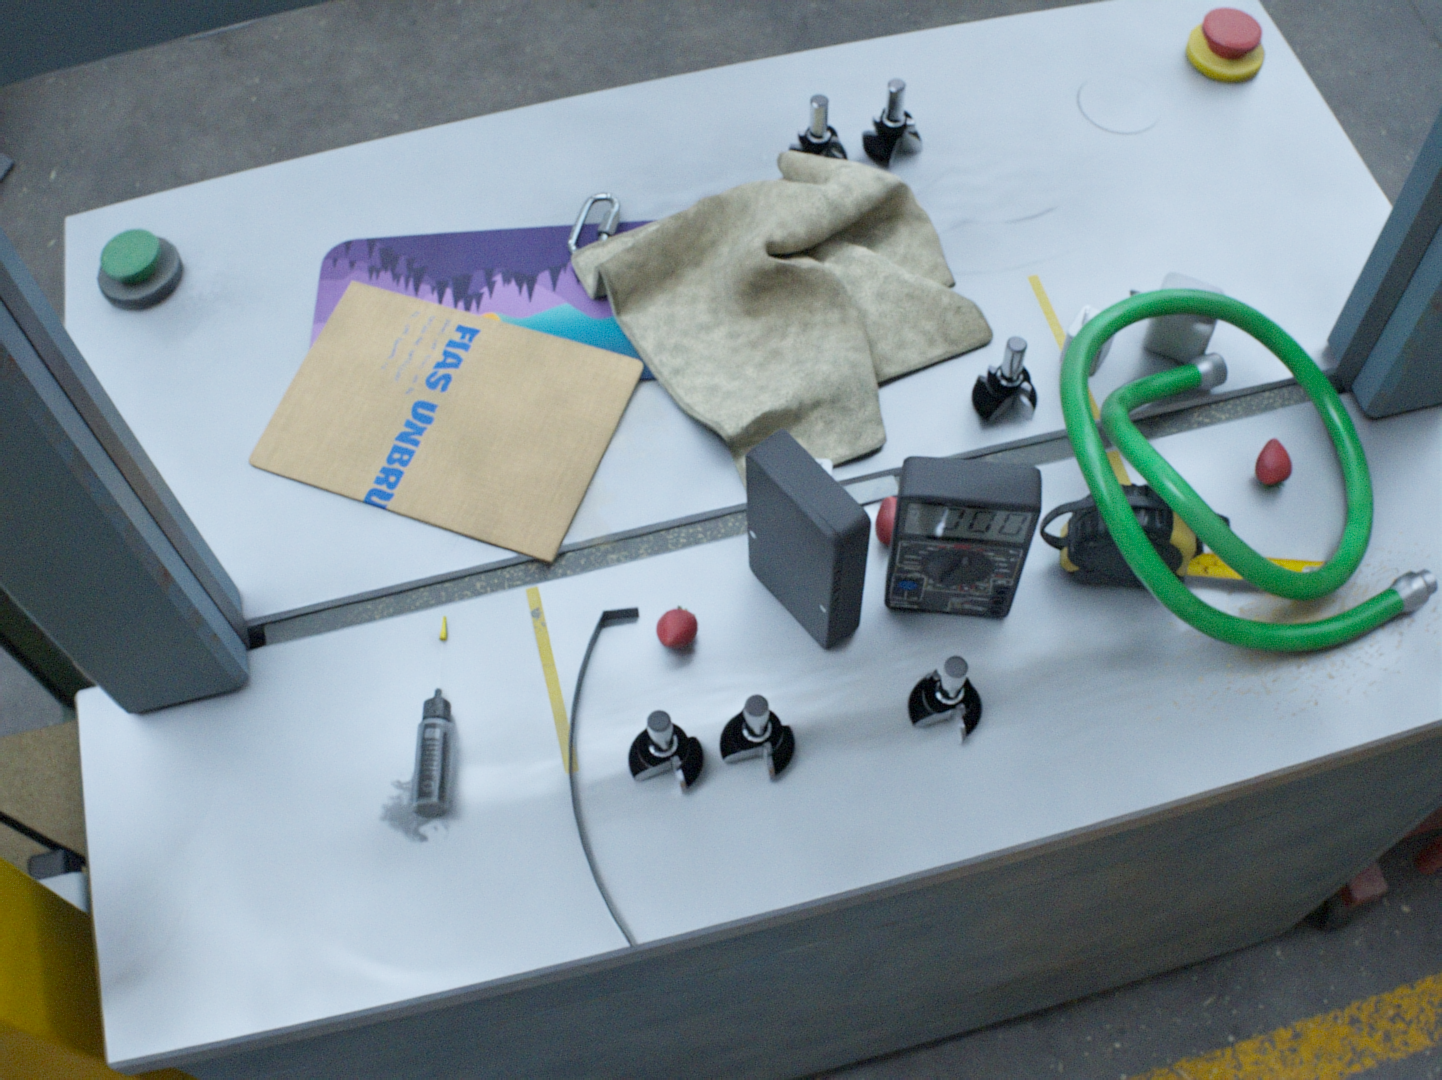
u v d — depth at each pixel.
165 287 0.964
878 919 0.885
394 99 2.148
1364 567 0.857
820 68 1.055
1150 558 0.782
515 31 2.210
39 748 1.465
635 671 0.837
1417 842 1.588
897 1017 1.231
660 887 0.778
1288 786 0.875
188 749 0.819
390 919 0.772
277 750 0.818
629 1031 0.998
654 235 0.922
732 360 0.923
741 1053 1.192
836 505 0.734
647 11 2.223
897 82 0.960
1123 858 0.923
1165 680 0.827
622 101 1.043
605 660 0.840
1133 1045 1.497
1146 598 0.851
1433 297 0.795
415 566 0.871
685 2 2.230
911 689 0.828
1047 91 1.041
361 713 0.828
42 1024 0.771
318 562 0.874
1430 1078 1.465
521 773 0.810
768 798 0.800
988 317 0.946
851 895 0.777
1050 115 1.030
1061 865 0.889
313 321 0.953
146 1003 0.752
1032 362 0.929
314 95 2.159
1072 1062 1.492
